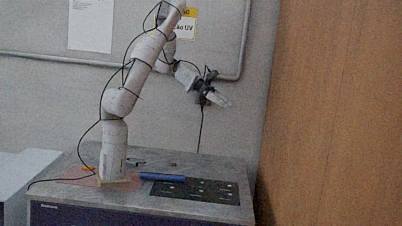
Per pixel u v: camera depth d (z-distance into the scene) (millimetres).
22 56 1976
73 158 1740
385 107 640
